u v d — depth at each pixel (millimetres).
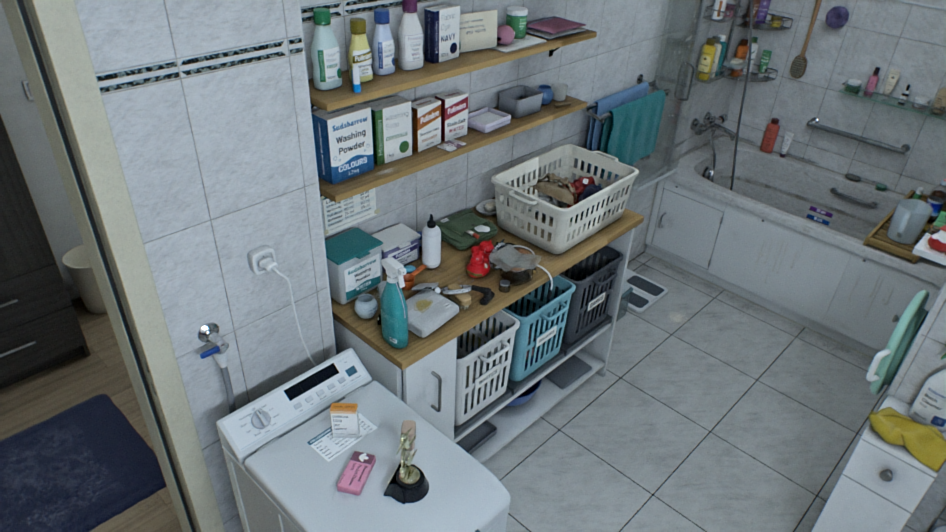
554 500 2529
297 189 1686
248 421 1633
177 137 1401
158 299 1517
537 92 2421
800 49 3665
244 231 1621
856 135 3574
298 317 1873
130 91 1295
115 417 2747
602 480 2617
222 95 1435
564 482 2600
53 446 2610
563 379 2928
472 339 2615
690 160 3813
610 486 2595
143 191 1397
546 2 2418
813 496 2606
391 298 1811
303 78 1563
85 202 1350
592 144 2898
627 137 2898
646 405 2968
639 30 2955
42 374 2935
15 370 2808
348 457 1590
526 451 2718
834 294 3301
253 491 1622
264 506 1605
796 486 2642
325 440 1628
